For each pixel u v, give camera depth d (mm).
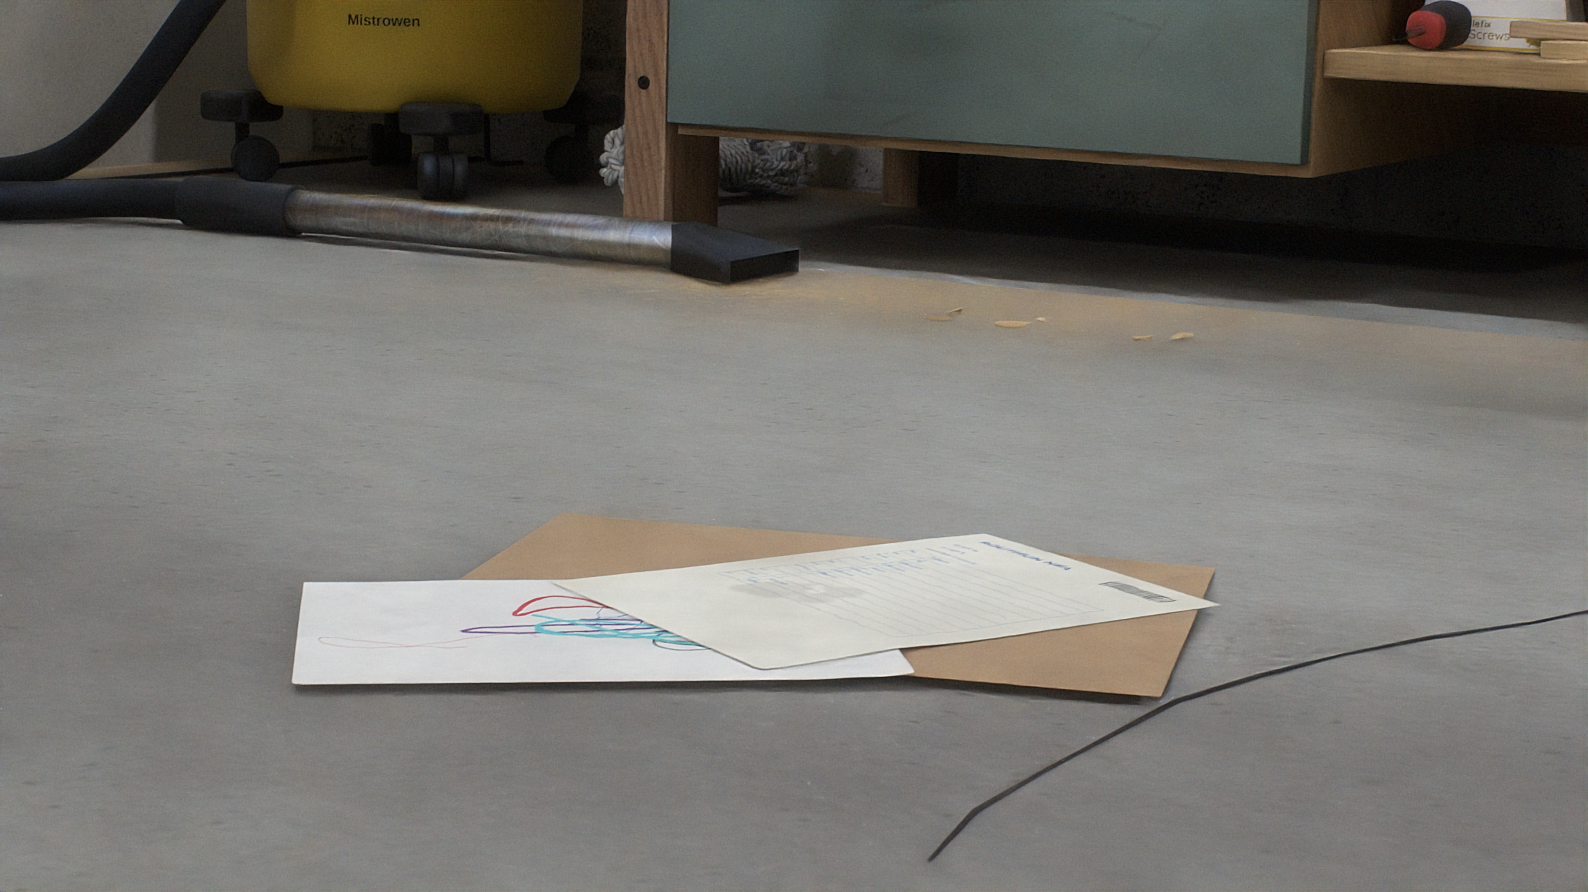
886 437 1462
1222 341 1843
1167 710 961
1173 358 1763
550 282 2046
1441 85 2261
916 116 2131
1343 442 1484
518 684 971
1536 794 876
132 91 2502
